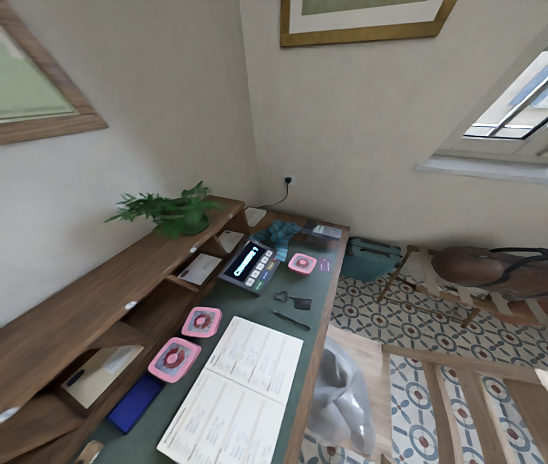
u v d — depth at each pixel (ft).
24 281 1.104
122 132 1.261
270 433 1.197
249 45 1.931
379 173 2.657
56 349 0.957
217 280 2.185
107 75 1.082
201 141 1.931
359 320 3.835
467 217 2.773
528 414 1.042
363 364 2.210
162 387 1.393
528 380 1.070
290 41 1.752
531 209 2.358
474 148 2.361
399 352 2.041
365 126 2.203
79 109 0.986
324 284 2.129
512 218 2.546
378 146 2.346
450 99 1.758
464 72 1.587
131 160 1.383
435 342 3.500
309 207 3.851
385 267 3.464
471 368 1.354
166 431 1.208
